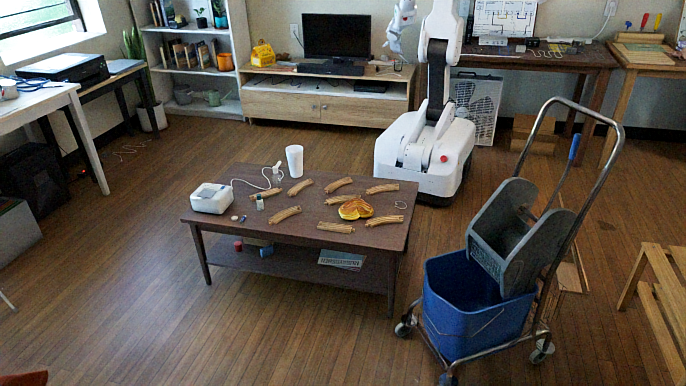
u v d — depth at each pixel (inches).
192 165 129.26
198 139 144.27
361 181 87.10
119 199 114.48
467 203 109.40
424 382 68.13
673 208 105.67
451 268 70.52
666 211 104.70
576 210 105.85
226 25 143.89
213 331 77.40
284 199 82.21
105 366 71.83
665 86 127.99
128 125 144.84
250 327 77.97
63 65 109.74
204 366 71.42
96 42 133.70
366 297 83.43
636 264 74.06
